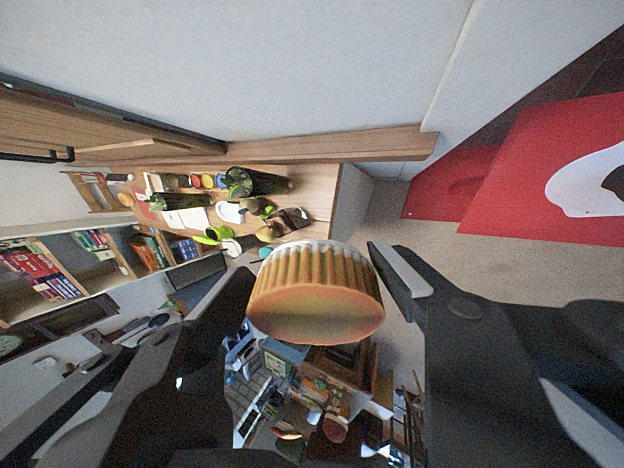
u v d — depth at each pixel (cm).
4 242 81.0
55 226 98.6
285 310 5.9
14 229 89.6
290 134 27.4
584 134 28.3
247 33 9.6
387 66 11.6
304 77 13.1
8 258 90.1
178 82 14.6
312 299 5.5
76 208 115.1
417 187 99.0
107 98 18.2
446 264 112.8
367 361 141.1
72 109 18.1
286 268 6.0
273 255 7.4
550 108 28.6
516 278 99.3
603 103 26.3
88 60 12.4
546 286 94.9
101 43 10.8
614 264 79.8
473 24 7.4
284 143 29.1
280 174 41.8
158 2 8.2
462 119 16.6
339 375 116.6
